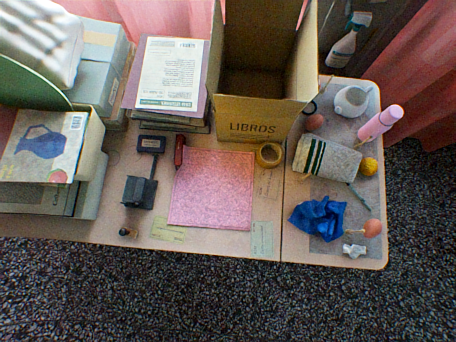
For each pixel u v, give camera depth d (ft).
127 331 4.779
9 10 2.072
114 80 2.791
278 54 3.016
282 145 3.113
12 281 4.979
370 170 2.944
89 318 4.824
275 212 2.910
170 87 2.719
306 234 2.858
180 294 4.956
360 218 2.912
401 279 5.087
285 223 2.883
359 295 5.001
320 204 2.730
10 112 2.215
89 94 2.552
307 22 2.365
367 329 4.856
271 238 2.836
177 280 5.018
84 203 2.611
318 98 3.279
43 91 2.183
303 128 3.173
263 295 4.976
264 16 2.532
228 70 3.340
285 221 2.888
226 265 5.100
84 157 2.227
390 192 5.522
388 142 5.413
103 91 2.585
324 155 2.907
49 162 2.083
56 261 5.064
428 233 5.319
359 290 5.024
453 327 4.929
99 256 5.102
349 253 2.715
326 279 5.066
